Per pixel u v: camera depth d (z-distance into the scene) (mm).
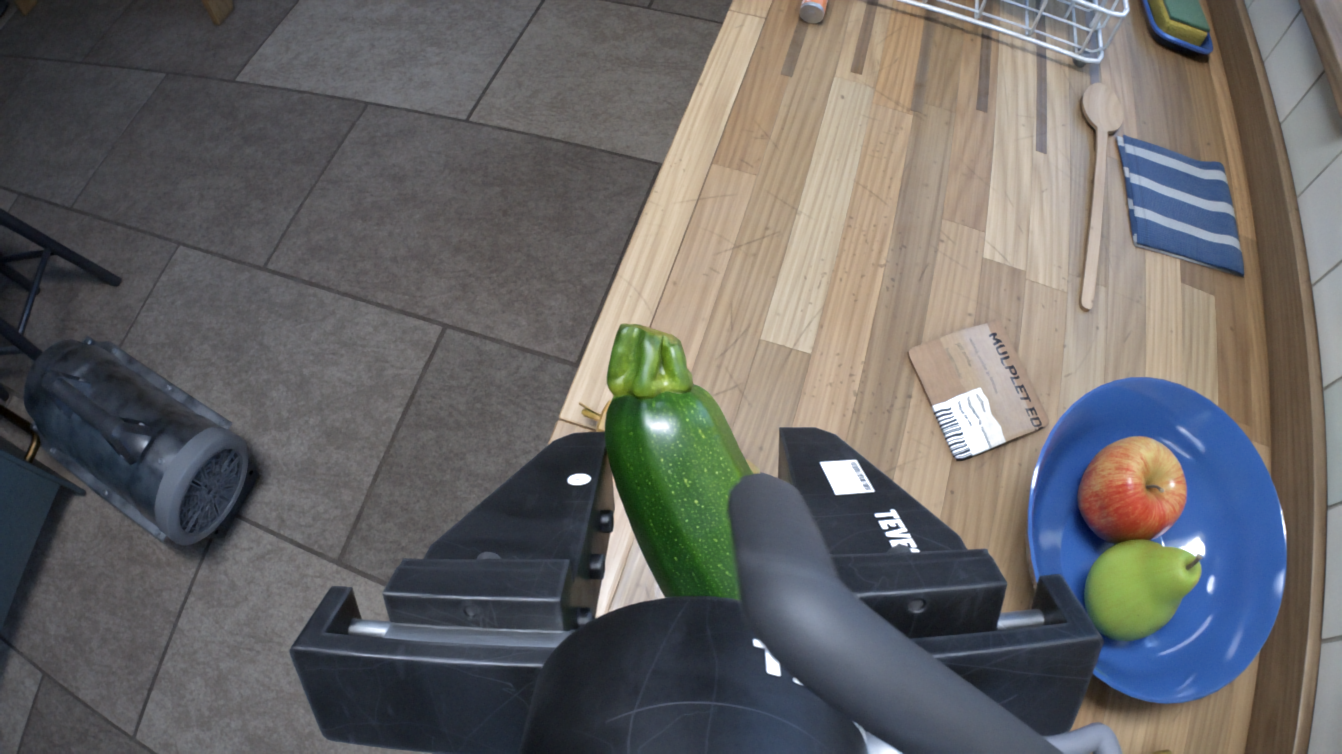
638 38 1980
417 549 1432
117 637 1351
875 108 681
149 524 1233
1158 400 477
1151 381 468
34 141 1989
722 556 187
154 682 1317
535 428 1528
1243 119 666
